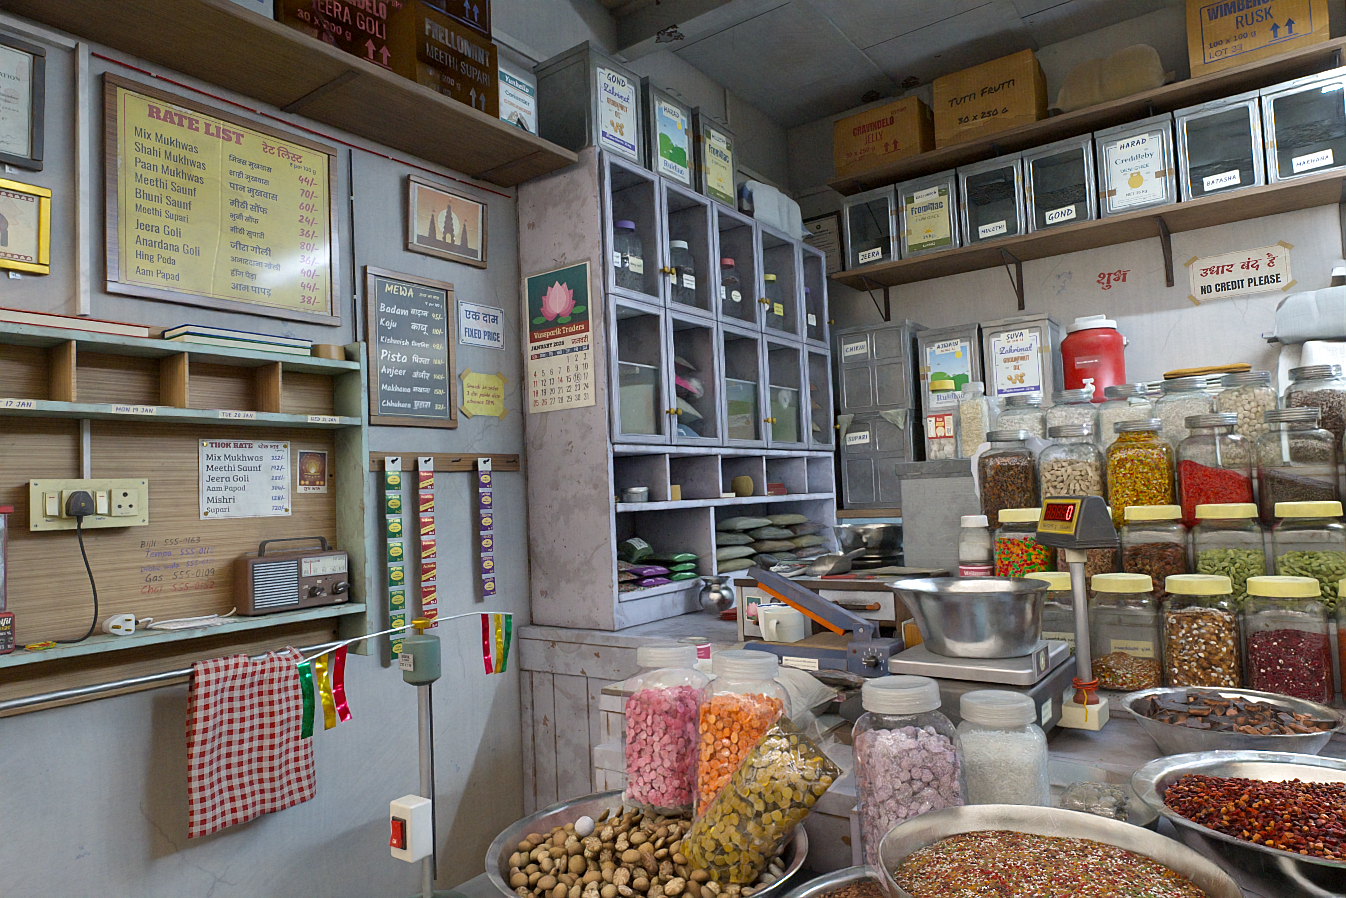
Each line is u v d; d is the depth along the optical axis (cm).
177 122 178.5
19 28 155.9
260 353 178.4
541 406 249.9
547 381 248.7
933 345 337.3
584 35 290.8
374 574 210.7
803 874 102.9
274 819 186.5
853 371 352.1
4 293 153.2
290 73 182.8
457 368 236.3
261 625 174.8
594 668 229.9
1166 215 291.6
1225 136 303.5
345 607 190.4
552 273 248.2
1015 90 320.7
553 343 247.5
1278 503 135.9
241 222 188.2
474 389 240.3
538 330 251.2
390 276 218.5
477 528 238.2
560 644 237.5
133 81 171.5
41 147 157.7
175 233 176.7
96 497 158.0
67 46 162.3
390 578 210.4
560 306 246.1
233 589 181.8
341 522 200.9
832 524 349.0
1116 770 105.8
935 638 121.1
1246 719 105.1
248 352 176.4
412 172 228.3
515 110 234.5
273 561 180.9
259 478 187.9
